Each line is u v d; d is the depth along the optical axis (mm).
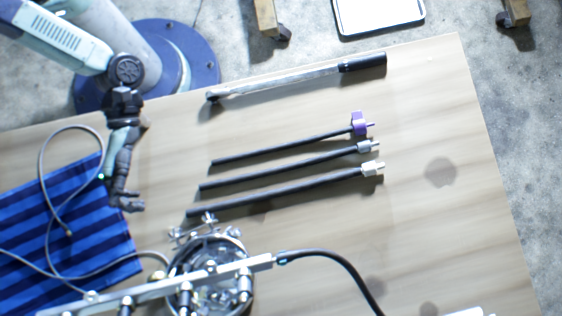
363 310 1249
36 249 1279
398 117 1387
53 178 1329
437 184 1337
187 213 1293
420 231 1303
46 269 1266
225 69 2344
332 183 1335
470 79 1420
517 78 2348
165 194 1322
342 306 1251
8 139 1358
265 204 1318
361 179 1339
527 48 2390
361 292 1261
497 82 2341
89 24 1734
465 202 1325
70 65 1212
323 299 1255
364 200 1324
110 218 1303
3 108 2280
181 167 1342
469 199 1328
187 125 1374
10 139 1358
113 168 1225
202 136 1366
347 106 1394
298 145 1354
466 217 1315
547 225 2164
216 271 1102
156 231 1296
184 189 1326
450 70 1427
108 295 1094
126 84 1249
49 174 1332
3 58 2346
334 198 1324
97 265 1270
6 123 2261
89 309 1085
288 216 1310
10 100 2290
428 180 1340
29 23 1144
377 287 1264
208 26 2403
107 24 1800
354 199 1324
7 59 2345
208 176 1336
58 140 1359
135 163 1344
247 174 1325
